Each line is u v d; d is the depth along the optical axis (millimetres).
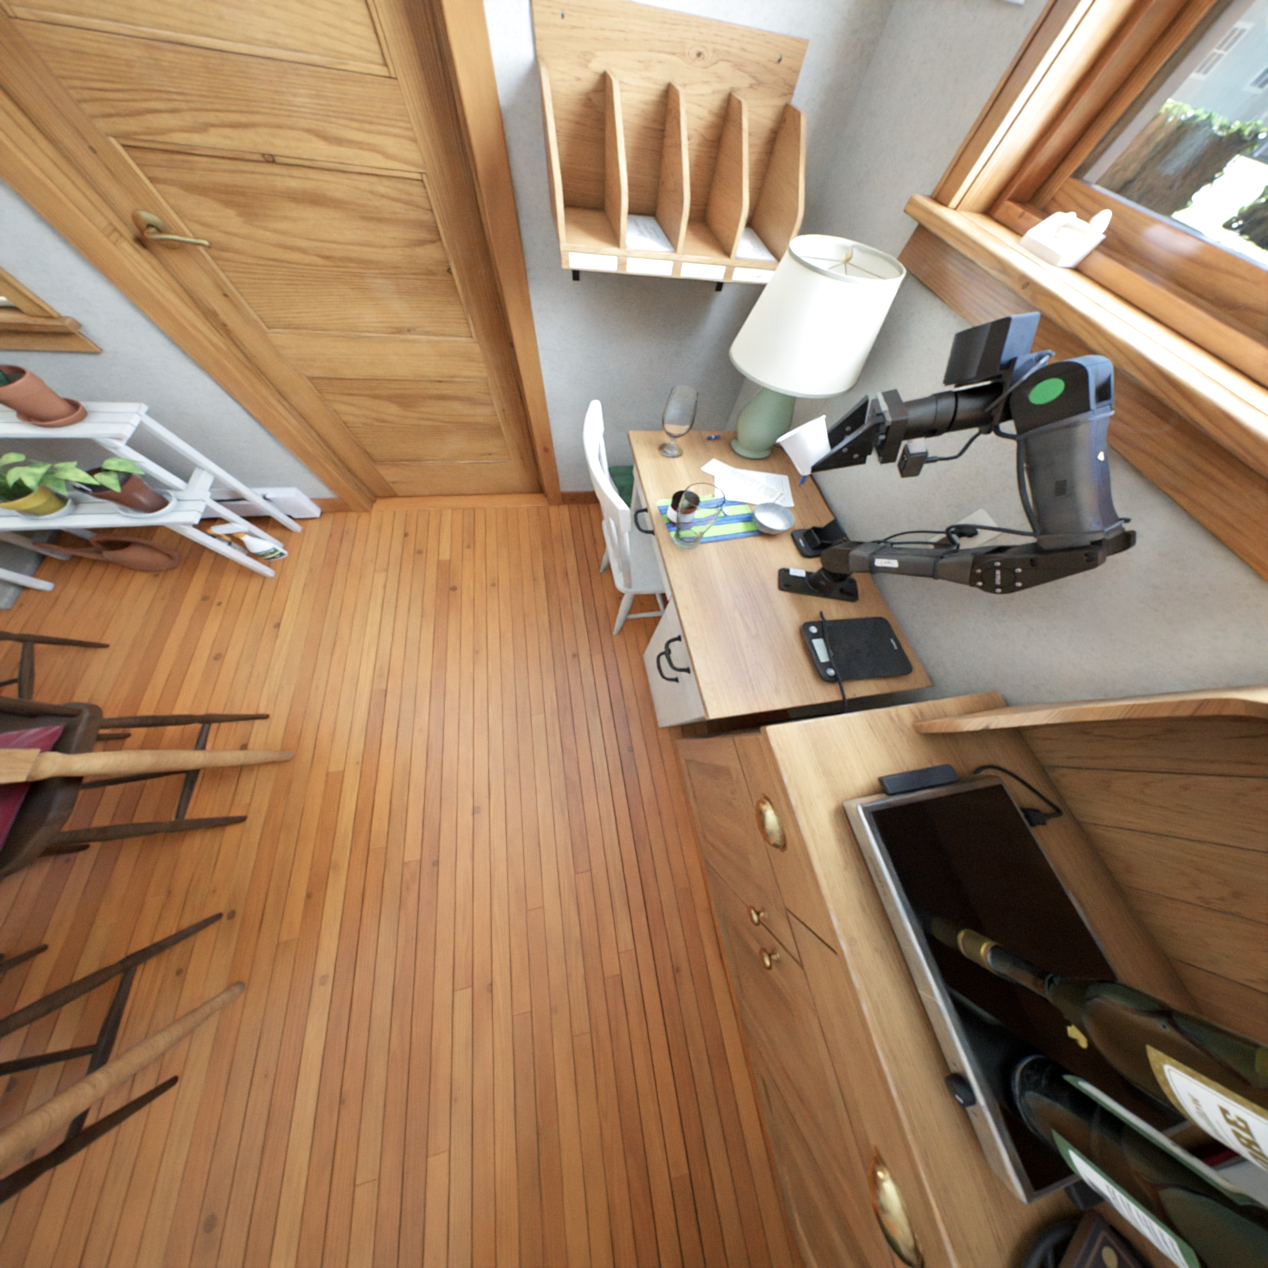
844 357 675
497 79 649
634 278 959
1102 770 490
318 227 839
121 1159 777
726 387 1309
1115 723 471
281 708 1221
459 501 1722
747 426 898
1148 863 460
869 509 841
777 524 876
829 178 818
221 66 635
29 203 696
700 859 1159
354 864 1053
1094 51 456
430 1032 916
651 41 631
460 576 1537
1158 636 445
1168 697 378
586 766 1248
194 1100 825
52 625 1259
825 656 704
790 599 783
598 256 740
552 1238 794
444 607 1462
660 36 628
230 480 1254
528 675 1373
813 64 682
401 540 1587
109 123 671
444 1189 808
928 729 539
